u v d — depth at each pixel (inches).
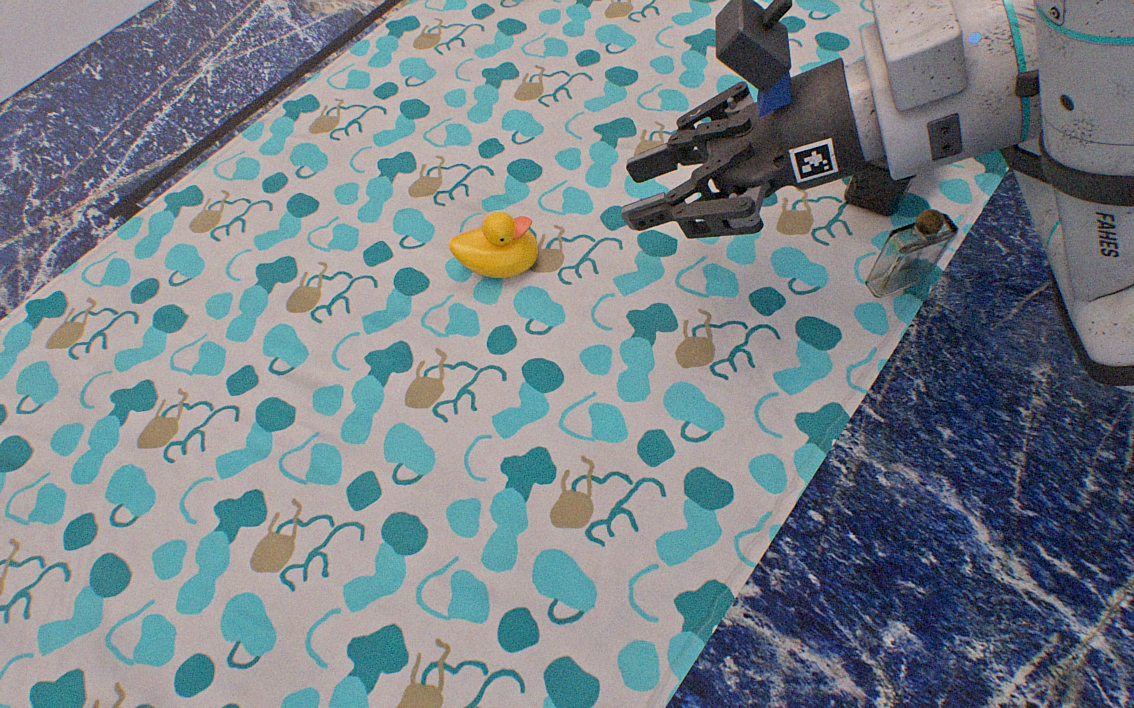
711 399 19.58
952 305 20.33
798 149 15.76
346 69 28.90
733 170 16.92
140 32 31.93
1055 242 14.82
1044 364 19.11
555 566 17.67
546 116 26.19
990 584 16.44
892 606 16.42
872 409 18.96
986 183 22.43
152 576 18.65
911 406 18.89
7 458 21.00
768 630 16.43
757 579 17.04
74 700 17.23
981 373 19.16
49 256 25.21
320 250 23.95
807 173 16.18
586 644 16.66
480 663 16.69
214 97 28.92
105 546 19.23
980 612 16.16
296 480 19.64
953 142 14.49
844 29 26.92
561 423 19.68
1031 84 12.98
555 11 29.42
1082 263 12.76
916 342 19.85
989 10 13.25
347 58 29.27
